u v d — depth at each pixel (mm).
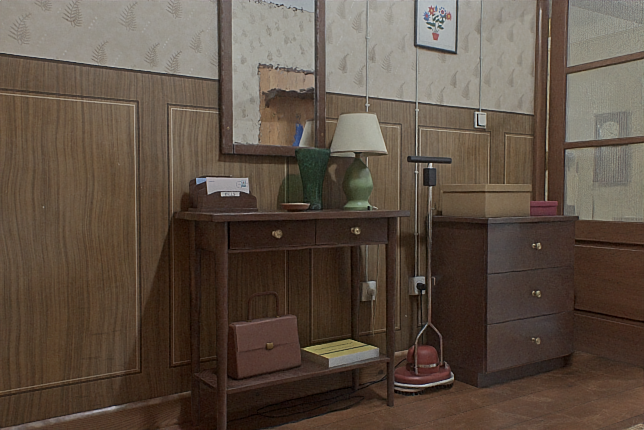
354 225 2306
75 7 2031
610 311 3129
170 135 2221
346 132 2425
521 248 2729
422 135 2908
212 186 2168
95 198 2083
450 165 3018
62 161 2022
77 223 2054
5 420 1956
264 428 2203
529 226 2755
